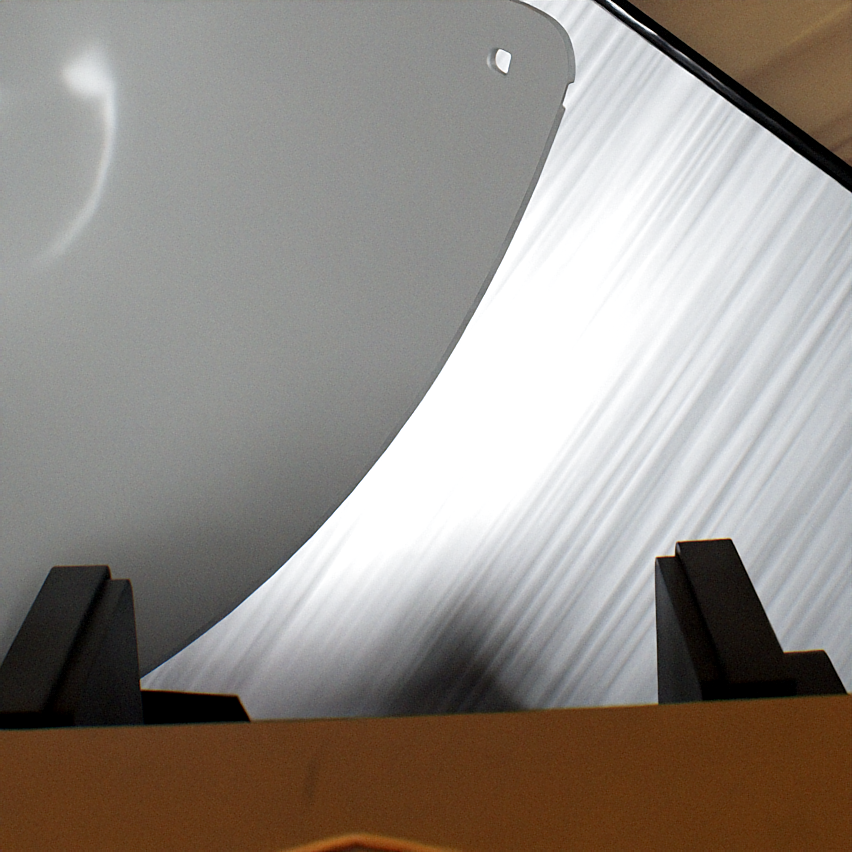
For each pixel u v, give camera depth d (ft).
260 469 0.882
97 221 0.952
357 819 0.373
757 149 1.045
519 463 0.996
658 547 1.001
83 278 0.950
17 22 0.951
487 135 0.854
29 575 0.863
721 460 1.014
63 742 0.411
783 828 0.367
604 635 0.989
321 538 0.973
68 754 0.405
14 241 0.951
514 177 0.844
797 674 0.614
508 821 0.371
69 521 0.884
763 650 0.563
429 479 0.987
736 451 1.016
